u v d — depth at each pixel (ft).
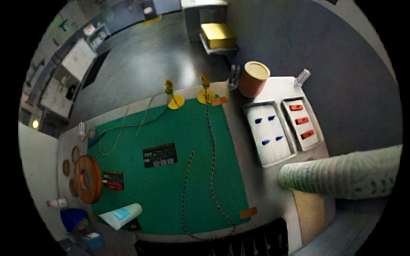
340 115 0.910
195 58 5.372
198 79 4.843
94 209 0.740
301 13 0.816
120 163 0.970
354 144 0.711
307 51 1.128
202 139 1.063
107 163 0.960
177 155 1.013
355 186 0.195
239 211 0.840
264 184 0.923
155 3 7.020
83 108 4.565
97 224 0.671
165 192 0.897
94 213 0.719
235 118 1.139
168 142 1.053
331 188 0.344
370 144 0.461
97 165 0.921
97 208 0.754
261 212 0.831
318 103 1.270
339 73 0.758
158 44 6.112
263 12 1.542
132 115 1.153
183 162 0.993
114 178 0.902
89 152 0.989
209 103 1.180
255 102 1.110
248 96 1.157
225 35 2.955
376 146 0.370
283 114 1.159
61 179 0.784
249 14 2.002
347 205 0.645
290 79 1.353
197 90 1.255
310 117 1.121
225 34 2.983
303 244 0.610
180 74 4.974
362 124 0.577
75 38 3.903
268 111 1.154
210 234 0.768
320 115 1.278
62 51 2.952
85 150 1.001
